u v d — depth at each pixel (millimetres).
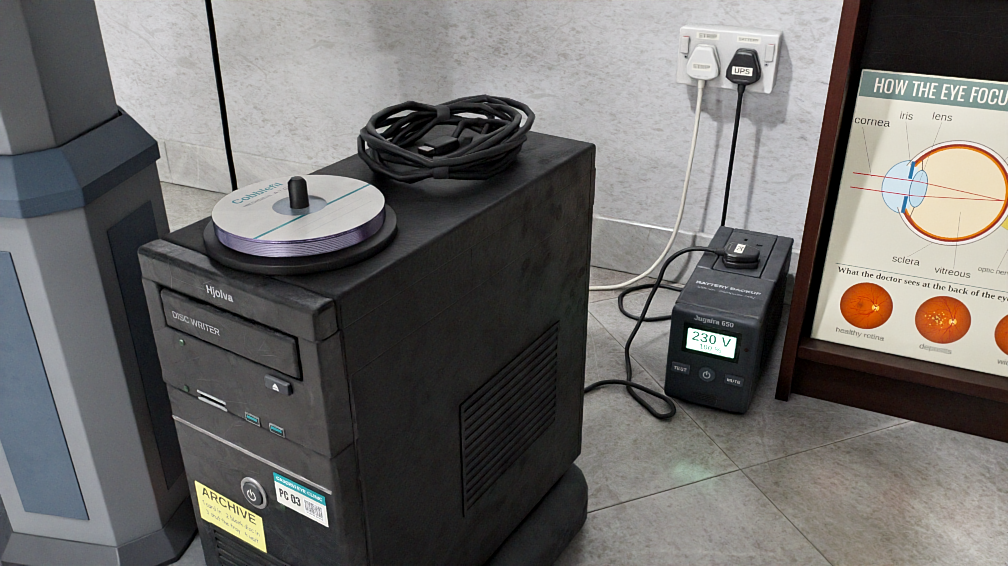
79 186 689
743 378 1157
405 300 615
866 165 1112
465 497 765
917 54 1213
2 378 760
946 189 1084
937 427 1177
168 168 1941
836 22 1267
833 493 1061
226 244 591
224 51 1753
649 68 1410
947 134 1066
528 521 912
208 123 1854
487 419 765
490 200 691
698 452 1129
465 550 796
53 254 701
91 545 840
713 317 1139
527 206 731
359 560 650
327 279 572
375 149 710
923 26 1195
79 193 690
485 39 1507
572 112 1499
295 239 573
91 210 710
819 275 1365
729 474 1092
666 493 1061
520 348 787
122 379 775
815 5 1269
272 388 588
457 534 775
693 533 1001
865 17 1129
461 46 1532
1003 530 1006
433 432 694
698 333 1155
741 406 1179
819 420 1190
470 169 715
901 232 1119
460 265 665
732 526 1011
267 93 1754
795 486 1072
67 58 694
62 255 705
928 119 1069
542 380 840
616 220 1537
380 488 649
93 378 760
